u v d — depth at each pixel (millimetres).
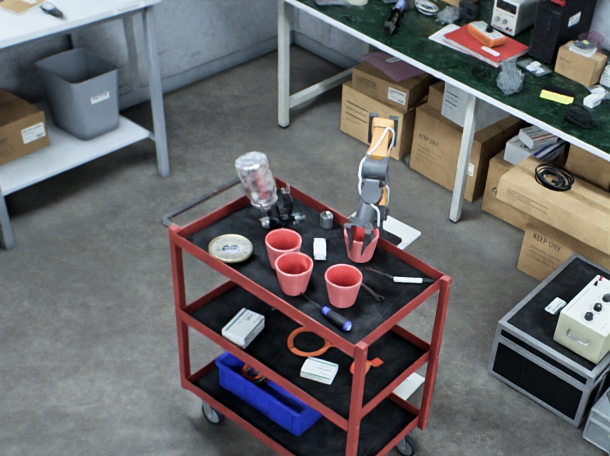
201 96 5039
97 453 3212
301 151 4799
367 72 4726
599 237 3897
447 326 3962
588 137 3790
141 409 3379
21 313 3647
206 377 3315
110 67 4163
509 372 3710
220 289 3157
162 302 3806
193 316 3074
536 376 3630
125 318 3707
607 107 4001
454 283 4188
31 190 4214
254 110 5022
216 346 3666
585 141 3761
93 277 3855
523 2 4308
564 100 3976
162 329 3692
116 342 3604
